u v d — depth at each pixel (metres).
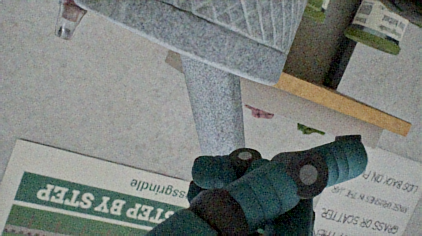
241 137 0.448
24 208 0.700
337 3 0.809
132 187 0.755
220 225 0.158
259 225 0.165
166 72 0.729
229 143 0.441
